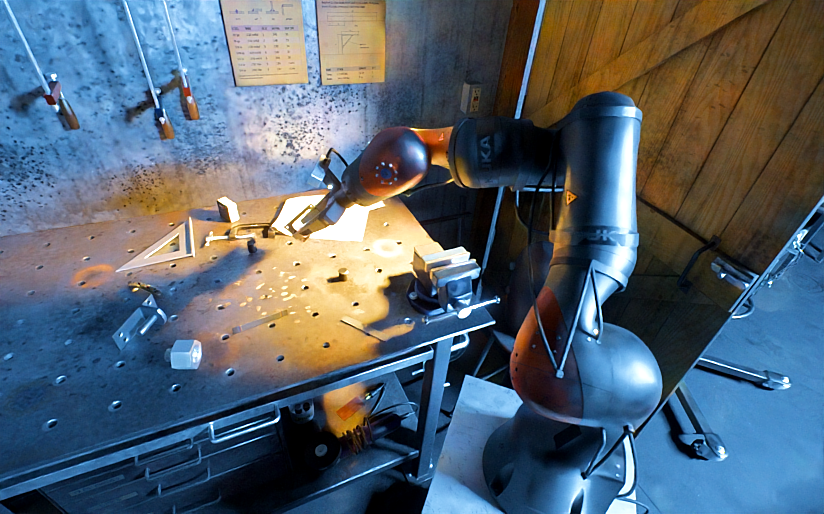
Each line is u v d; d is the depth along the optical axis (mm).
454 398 1902
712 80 1025
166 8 1013
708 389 2044
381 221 1357
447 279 941
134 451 880
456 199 1928
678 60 1092
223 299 1040
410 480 1603
